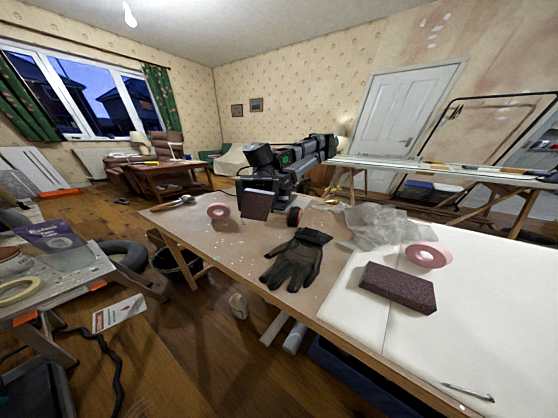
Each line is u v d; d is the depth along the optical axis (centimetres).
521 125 172.3
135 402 56.8
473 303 27.3
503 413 16.3
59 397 57.2
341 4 169.4
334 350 62.6
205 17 193.5
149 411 55.0
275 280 30.8
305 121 290.3
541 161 364.5
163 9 182.8
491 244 43.2
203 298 93.4
